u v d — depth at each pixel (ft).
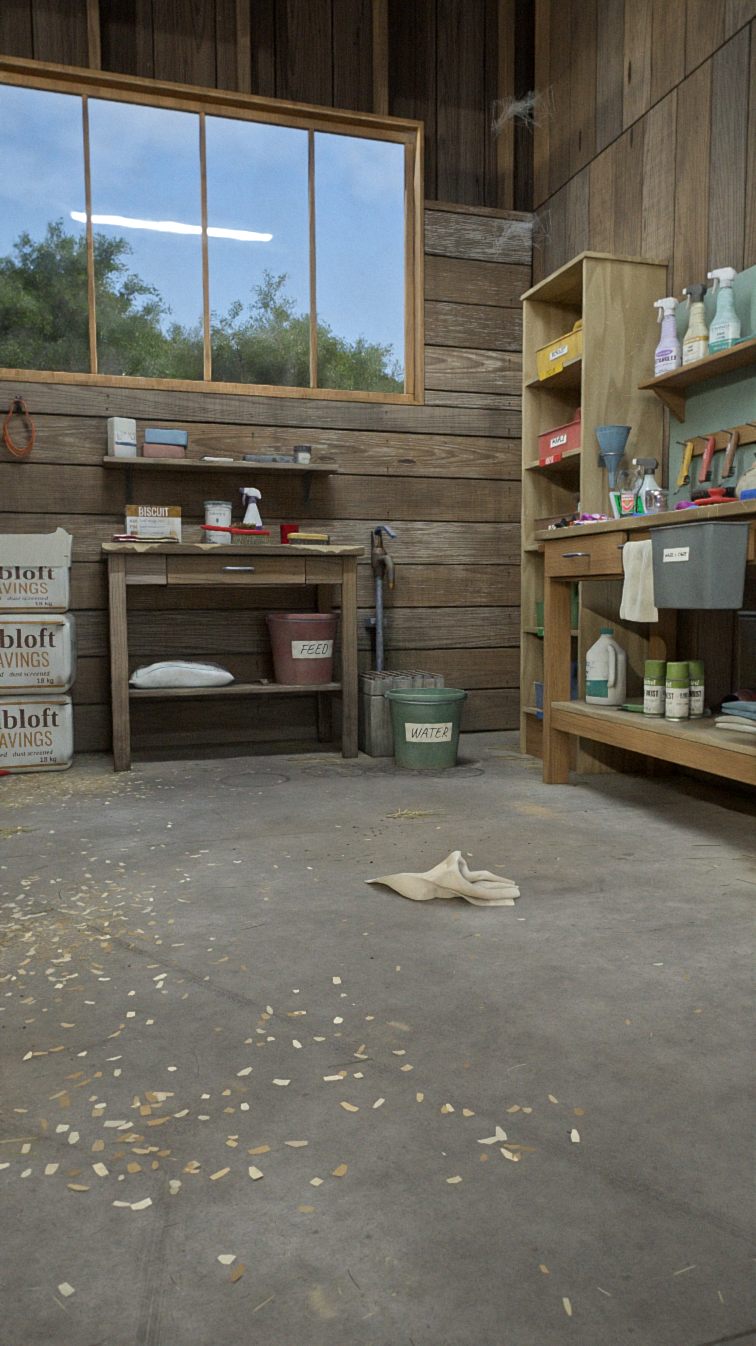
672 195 10.924
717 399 10.163
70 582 12.732
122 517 12.862
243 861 7.626
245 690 12.108
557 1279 2.958
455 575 14.387
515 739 14.037
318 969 5.409
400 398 14.164
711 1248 3.096
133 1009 4.900
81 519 12.707
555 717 10.509
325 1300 2.875
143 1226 3.216
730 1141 3.697
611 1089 4.086
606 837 8.328
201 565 11.692
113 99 12.683
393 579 13.099
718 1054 4.394
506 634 14.716
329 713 13.789
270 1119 3.864
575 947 5.729
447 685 14.487
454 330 14.071
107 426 12.714
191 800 9.929
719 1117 3.866
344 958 5.572
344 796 10.087
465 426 14.245
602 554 9.268
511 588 14.683
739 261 9.845
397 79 13.900
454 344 14.088
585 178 12.787
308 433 13.536
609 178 12.213
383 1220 3.238
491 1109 3.930
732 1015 4.799
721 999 4.989
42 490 12.534
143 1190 3.409
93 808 9.579
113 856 7.797
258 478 13.374
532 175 14.645
